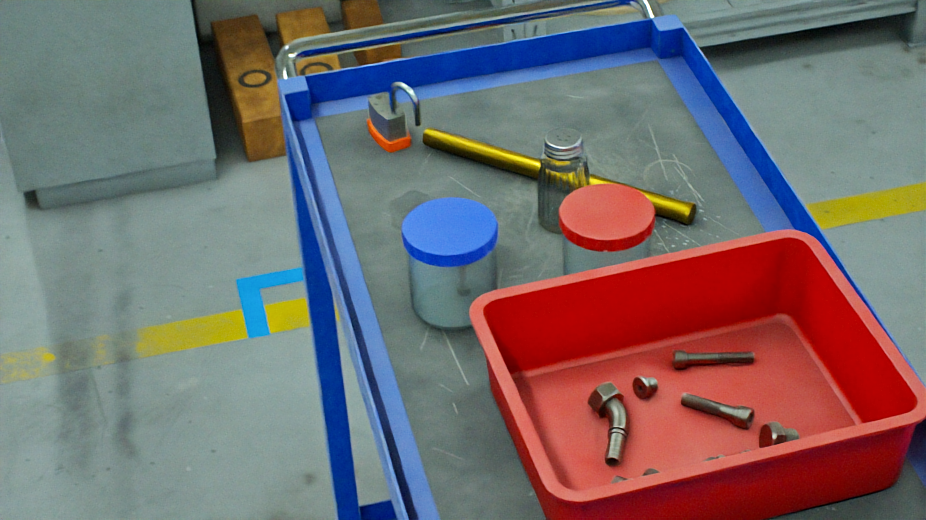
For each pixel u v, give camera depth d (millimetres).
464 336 1554
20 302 2918
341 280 1628
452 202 1559
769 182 1704
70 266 2990
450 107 1848
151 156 3105
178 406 2697
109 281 2952
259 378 2740
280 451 2608
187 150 3115
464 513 1384
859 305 1424
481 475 1417
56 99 2988
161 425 2665
